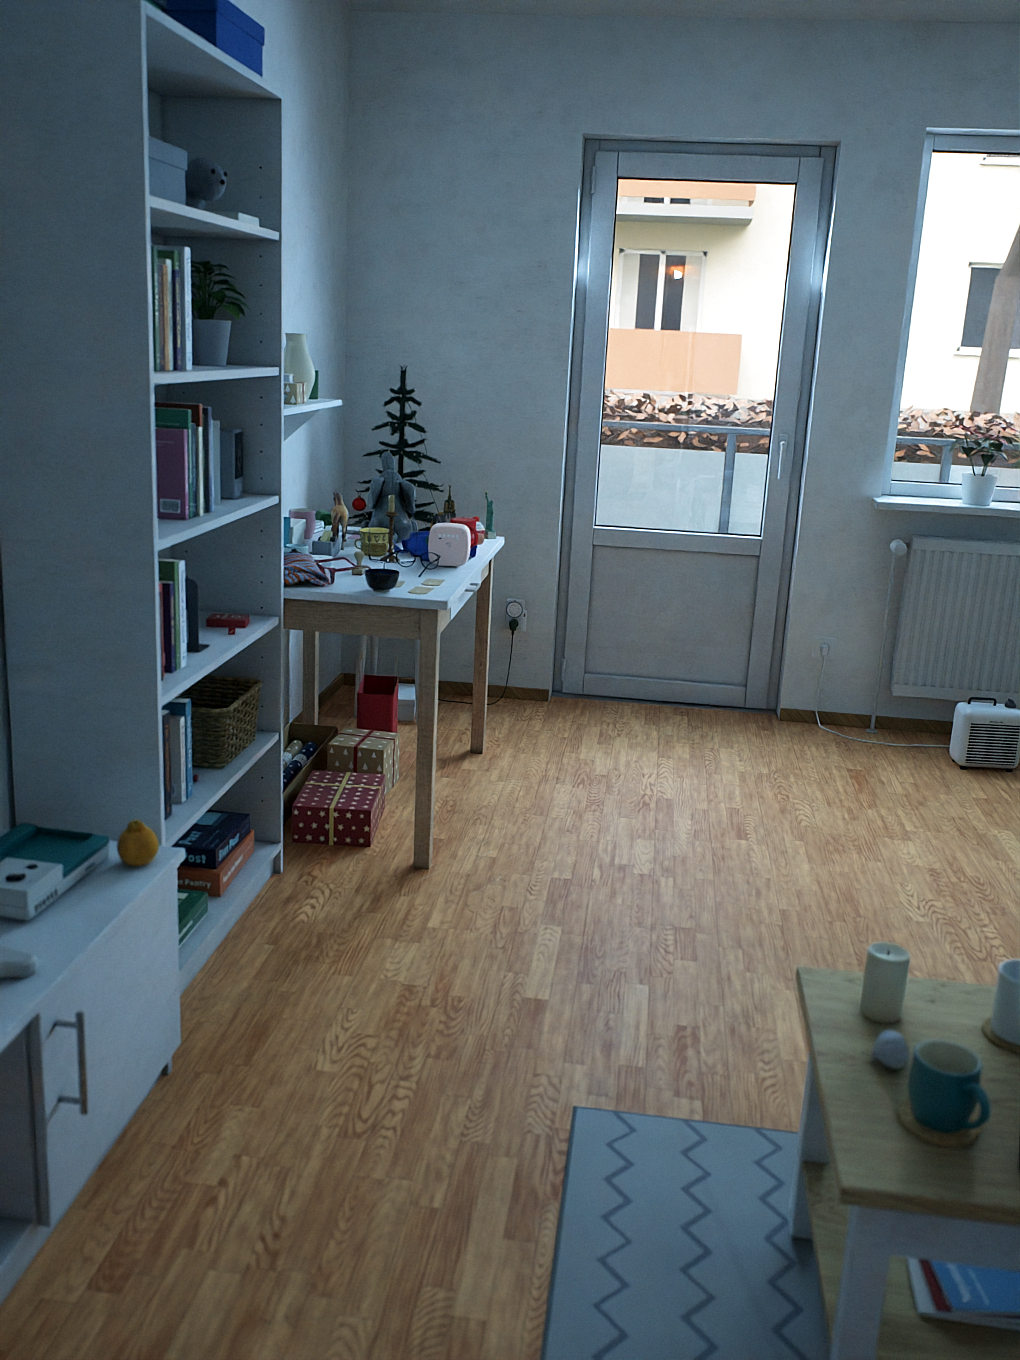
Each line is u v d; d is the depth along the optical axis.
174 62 2.488
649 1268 1.957
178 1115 2.287
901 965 1.818
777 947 3.040
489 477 4.824
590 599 5.018
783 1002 2.785
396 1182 2.135
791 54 4.322
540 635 4.953
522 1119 2.323
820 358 4.557
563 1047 2.566
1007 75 4.252
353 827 3.499
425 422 4.803
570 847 3.579
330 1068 2.454
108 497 2.297
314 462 4.475
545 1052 2.545
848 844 3.699
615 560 4.966
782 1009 2.755
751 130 4.398
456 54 4.462
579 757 4.356
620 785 4.100
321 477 4.582
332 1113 2.314
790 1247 2.018
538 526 4.846
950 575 4.590
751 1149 2.260
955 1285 1.723
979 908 3.310
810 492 4.680
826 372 4.567
